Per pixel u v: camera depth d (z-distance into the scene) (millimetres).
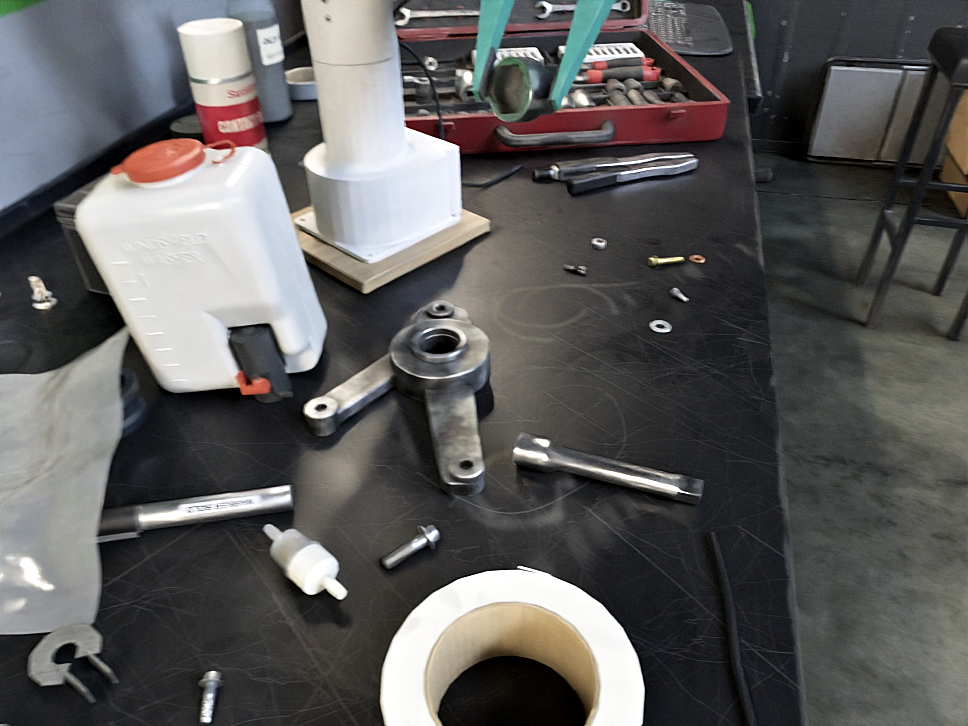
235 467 518
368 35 630
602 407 560
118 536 465
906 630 1322
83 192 670
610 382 584
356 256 718
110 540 464
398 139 704
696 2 2062
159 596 435
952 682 1242
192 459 525
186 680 392
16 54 846
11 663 402
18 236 804
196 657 403
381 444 533
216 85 742
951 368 1914
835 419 1769
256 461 522
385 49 648
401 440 536
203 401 576
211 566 451
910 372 1904
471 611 368
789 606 421
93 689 389
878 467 1641
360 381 569
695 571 441
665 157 904
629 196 850
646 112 942
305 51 1370
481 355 572
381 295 692
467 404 545
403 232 731
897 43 2722
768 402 561
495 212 824
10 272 742
